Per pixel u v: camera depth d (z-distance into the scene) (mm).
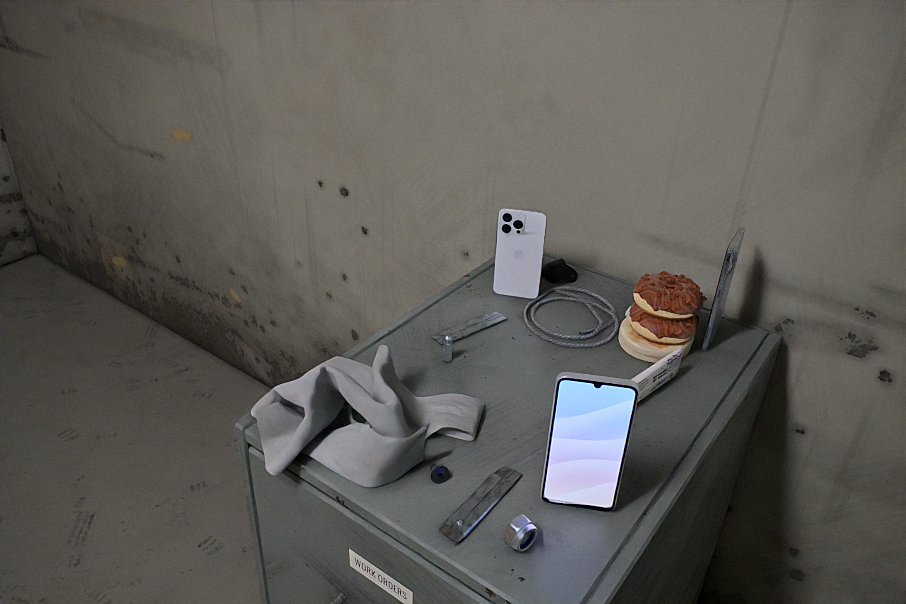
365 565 807
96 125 2059
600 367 987
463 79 1255
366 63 1372
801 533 1211
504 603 682
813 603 1252
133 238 2193
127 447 1839
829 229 995
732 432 975
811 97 944
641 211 1153
